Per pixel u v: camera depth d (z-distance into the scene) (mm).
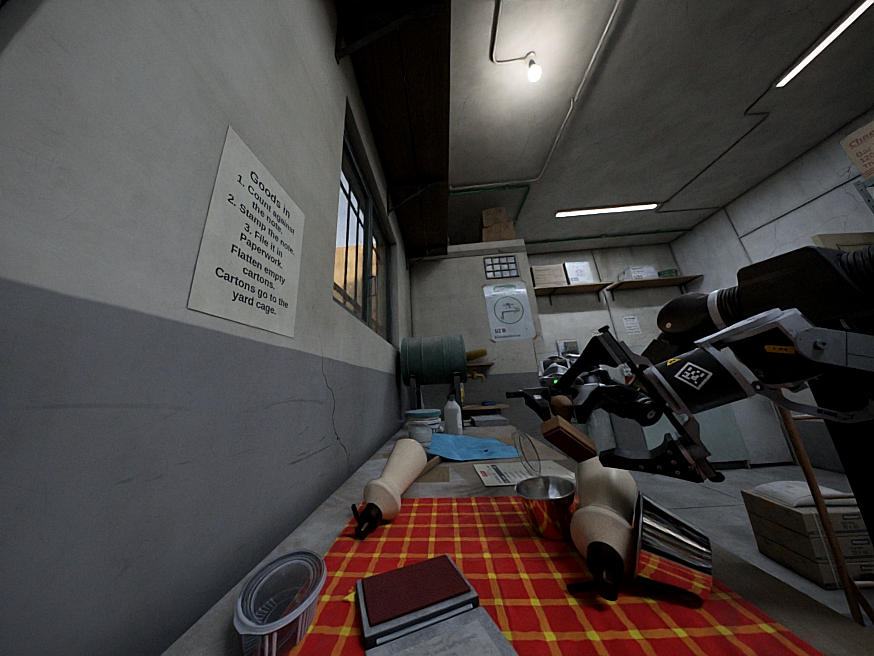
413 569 262
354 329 785
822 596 1029
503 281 2402
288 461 412
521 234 3512
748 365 226
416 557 302
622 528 244
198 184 286
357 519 345
